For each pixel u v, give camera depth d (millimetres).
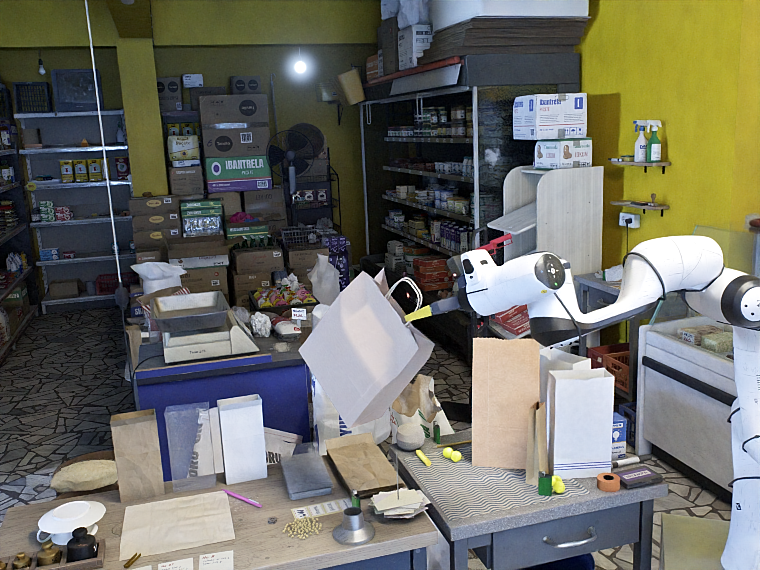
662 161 4302
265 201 6993
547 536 1839
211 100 6676
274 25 7184
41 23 6605
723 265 1498
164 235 6014
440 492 1885
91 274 7908
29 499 3668
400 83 6020
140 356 3163
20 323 6666
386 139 7593
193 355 2994
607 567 2913
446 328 5555
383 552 1679
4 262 7298
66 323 7138
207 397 2983
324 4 7283
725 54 3746
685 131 4088
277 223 7064
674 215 4248
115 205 7845
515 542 1816
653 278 1435
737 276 1462
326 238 6627
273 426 3088
